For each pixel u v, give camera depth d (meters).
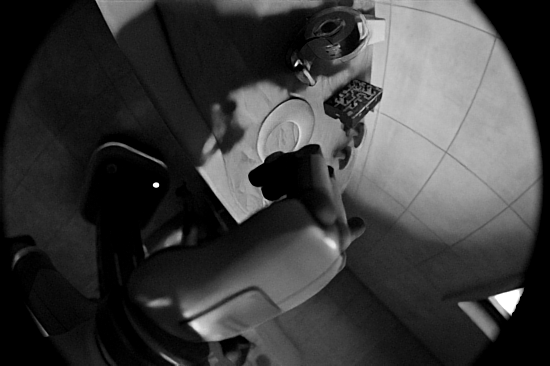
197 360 0.057
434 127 0.282
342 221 0.091
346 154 0.359
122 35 0.083
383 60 0.293
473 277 0.306
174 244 1.017
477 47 0.122
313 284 0.079
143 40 0.095
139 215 0.837
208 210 1.515
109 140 0.639
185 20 0.102
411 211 0.466
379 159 0.482
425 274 0.520
